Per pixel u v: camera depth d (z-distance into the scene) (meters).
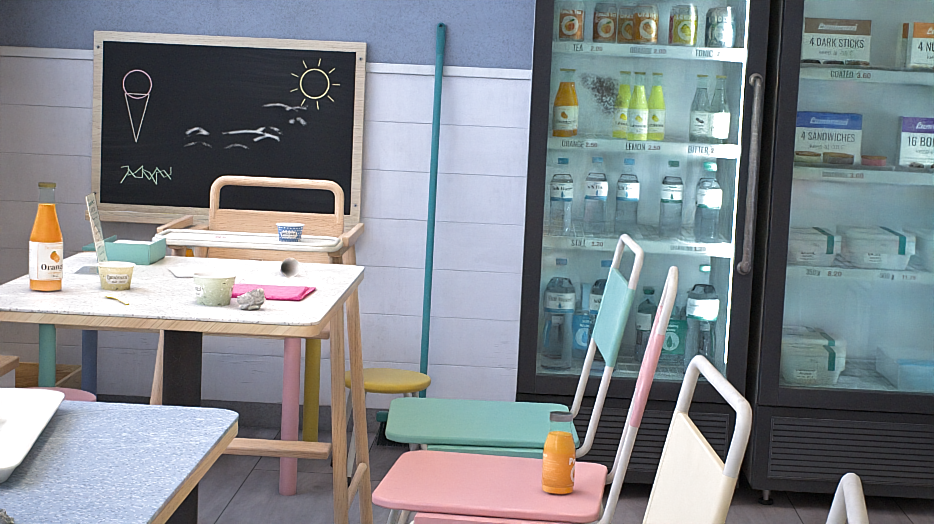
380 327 5.362
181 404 3.184
